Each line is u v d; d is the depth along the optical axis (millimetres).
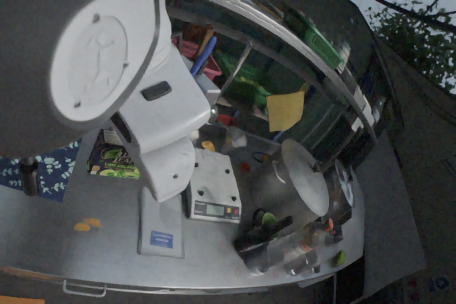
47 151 95
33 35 50
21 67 55
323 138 1345
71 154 746
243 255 573
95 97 81
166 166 180
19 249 585
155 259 577
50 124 74
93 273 558
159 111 139
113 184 695
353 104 253
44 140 82
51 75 61
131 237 609
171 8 464
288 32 264
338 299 756
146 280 547
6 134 73
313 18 765
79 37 59
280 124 616
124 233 615
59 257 578
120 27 68
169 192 210
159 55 134
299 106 523
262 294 1166
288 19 321
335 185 483
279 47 715
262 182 632
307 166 487
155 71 143
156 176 184
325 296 1003
